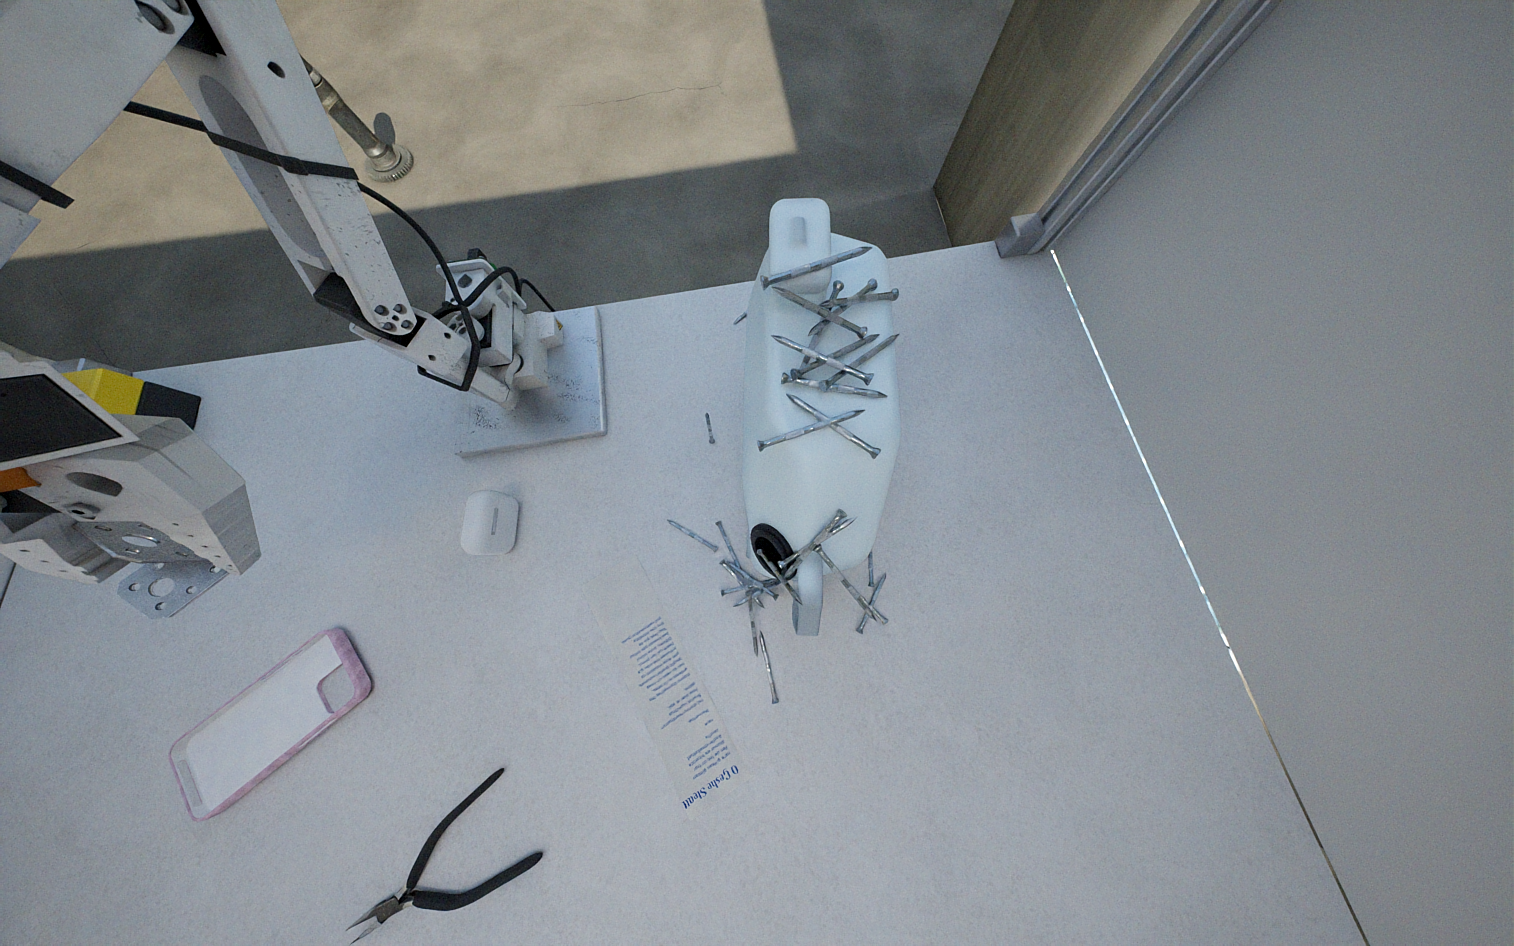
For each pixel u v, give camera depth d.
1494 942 0.193
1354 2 0.189
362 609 0.313
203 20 0.143
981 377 0.339
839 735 0.274
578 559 0.315
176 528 0.174
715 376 0.352
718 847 0.261
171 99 1.733
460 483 0.336
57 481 0.143
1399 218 0.184
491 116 1.635
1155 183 0.278
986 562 0.299
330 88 1.344
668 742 0.278
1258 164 0.226
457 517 0.329
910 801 0.262
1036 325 0.349
